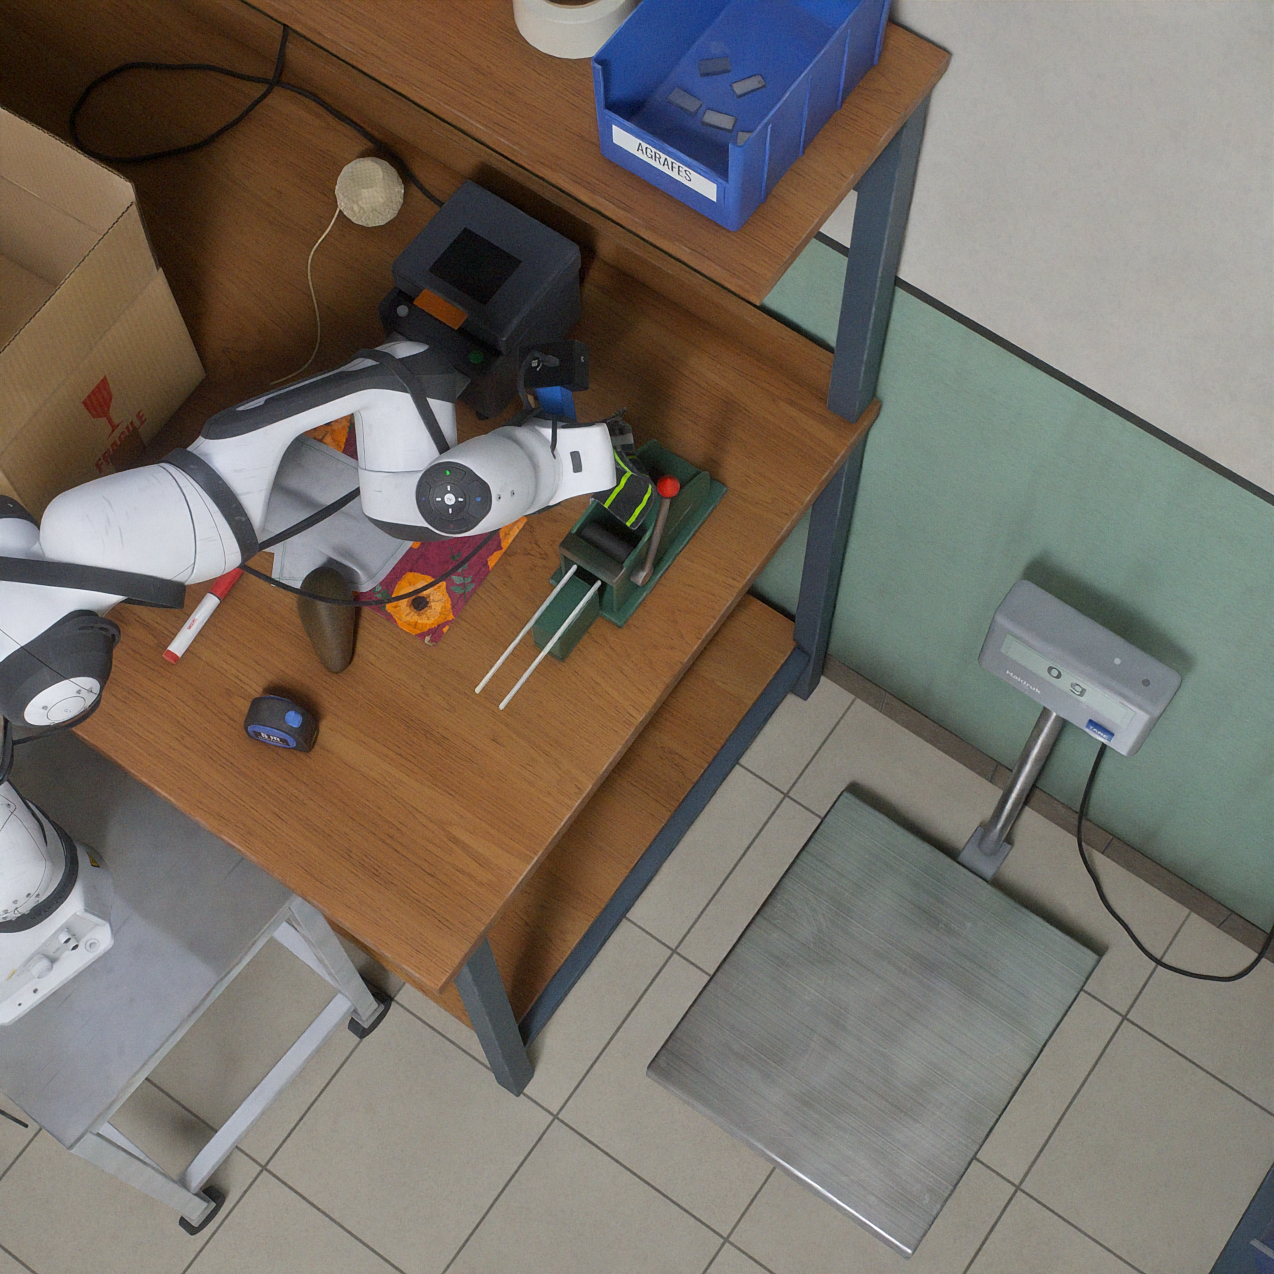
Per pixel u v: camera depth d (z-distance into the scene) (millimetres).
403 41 1801
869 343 2192
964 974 2945
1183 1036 2990
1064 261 1952
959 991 2936
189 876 2334
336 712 2226
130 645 2257
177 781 2197
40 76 2547
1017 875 3083
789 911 2982
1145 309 1935
